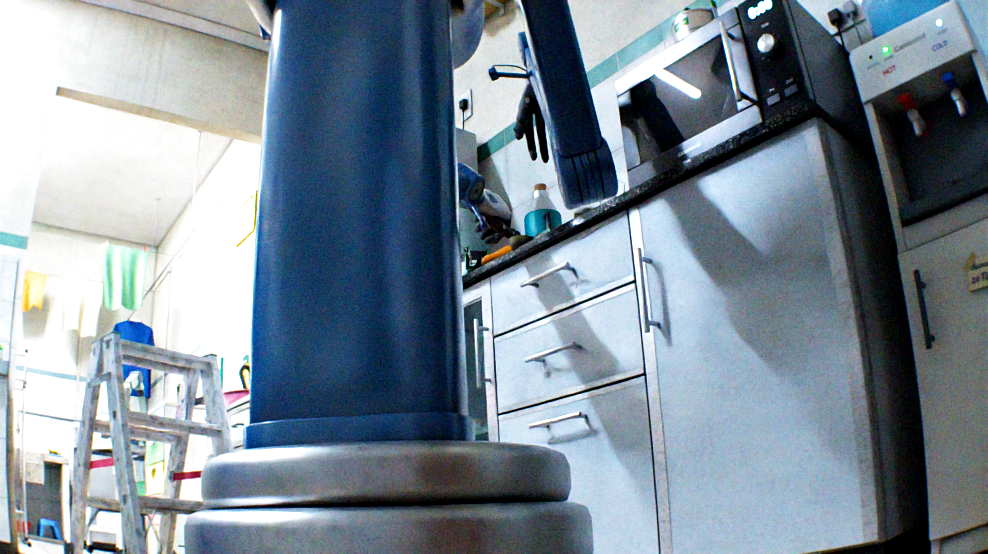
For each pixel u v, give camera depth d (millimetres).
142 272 6087
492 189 2856
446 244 915
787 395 1266
